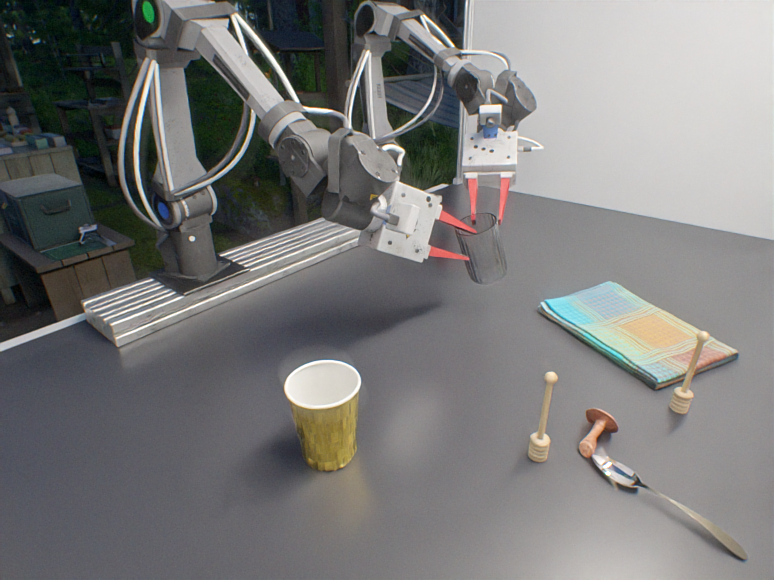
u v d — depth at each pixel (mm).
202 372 664
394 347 713
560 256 1007
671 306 812
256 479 498
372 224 624
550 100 1288
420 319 785
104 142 4802
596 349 699
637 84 1143
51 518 458
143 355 702
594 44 1172
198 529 447
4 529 448
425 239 666
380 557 420
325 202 617
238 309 822
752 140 1037
